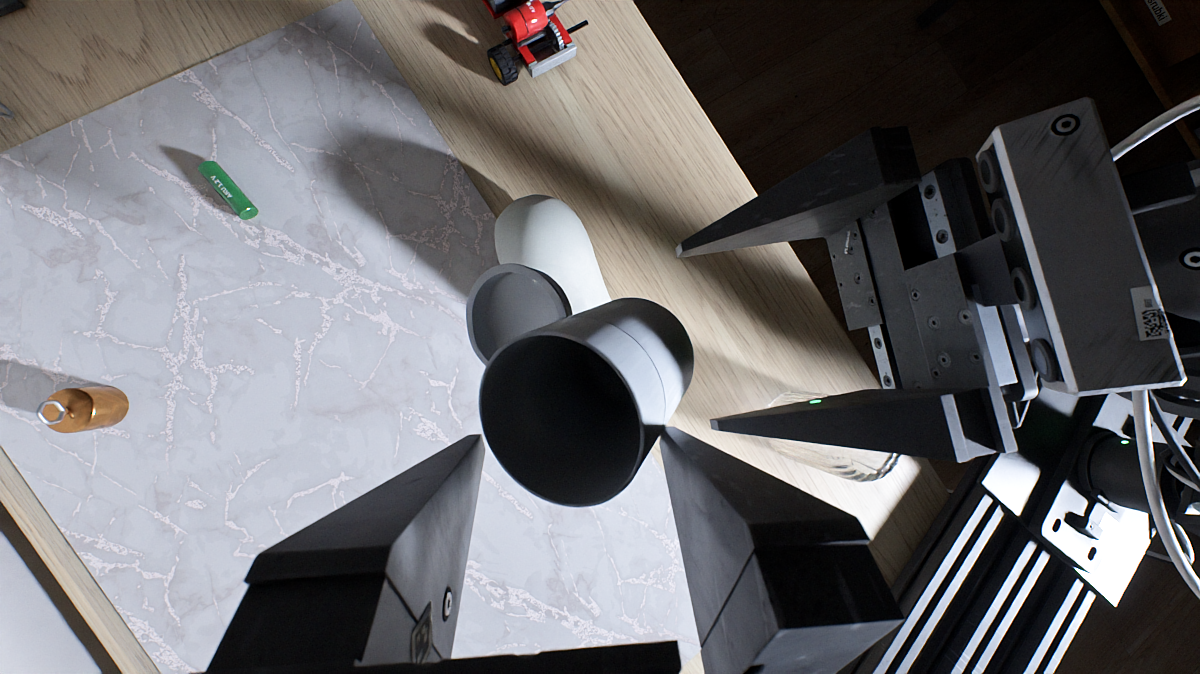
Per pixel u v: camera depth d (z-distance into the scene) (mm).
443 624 121
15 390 333
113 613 333
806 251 1295
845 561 92
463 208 397
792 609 84
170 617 337
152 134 361
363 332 375
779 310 440
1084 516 418
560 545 387
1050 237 140
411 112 396
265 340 362
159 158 360
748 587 96
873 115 1369
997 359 172
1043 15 1510
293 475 358
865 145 183
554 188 413
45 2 357
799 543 92
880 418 179
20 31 352
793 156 1313
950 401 169
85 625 347
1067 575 442
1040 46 1498
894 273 209
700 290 428
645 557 399
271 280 367
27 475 330
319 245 375
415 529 101
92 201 350
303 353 366
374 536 92
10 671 297
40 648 316
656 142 433
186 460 347
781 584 88
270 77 379
